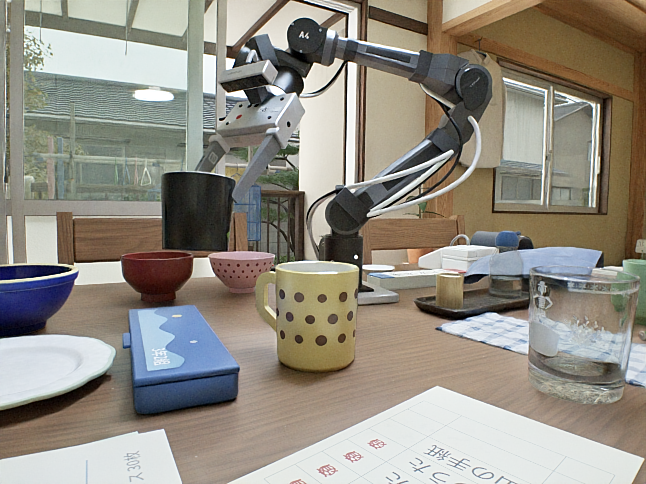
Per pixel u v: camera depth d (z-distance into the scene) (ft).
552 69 10.435
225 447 0.833
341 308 1.230
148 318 1.436
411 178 2.192
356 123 7.791
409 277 2.562
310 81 12.704
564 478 0.730
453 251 3.171
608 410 0.993
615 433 0.885
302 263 1.435
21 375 1.083
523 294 2.247
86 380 1.016
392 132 8.100
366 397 1.074
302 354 1.227
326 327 1.216
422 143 2.190
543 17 10.205
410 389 1.125
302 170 13.293
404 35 8.075
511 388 1.131
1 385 1.015
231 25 10.915
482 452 0.820
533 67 10.098
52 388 0.957
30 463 0.689
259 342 1.501
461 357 1.375
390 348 1.460
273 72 1.912
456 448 0.835
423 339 1.565
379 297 2.137
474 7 7.326
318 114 12.325
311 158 12.760
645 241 12.181
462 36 8.780
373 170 7.944
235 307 2.015
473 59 8.686
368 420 0.950
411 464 0.781
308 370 1.232
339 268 1.422
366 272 3.036
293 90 2.132
